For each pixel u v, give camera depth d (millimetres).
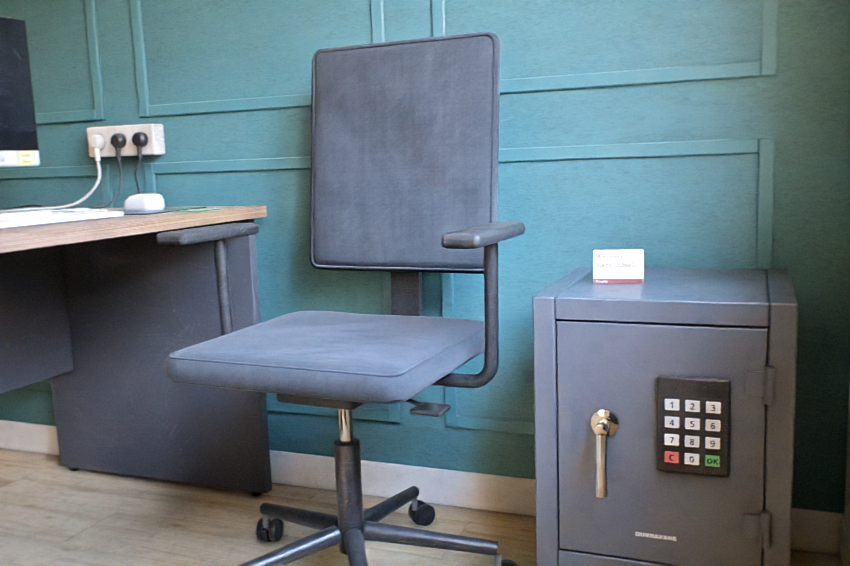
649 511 1402
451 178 1713
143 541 1882
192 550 1829
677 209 1722
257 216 1983
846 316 1635
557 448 1452
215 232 1643
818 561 1681
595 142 1763
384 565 1729
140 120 2190
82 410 2292
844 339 1642
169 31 2115
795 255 1652
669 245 1739
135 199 1893
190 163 2144
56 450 2479
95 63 2208
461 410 1974
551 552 1479
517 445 1934
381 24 1893
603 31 1723
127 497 2141
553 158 1794
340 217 1823
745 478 1335
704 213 1703
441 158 1718
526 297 1872
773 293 1363
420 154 1748
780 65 1610
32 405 2496
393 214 1774
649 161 1728
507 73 1810
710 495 1360
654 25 1684
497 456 1958
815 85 1593
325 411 2107
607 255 1521
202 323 2095
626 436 1397
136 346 2186
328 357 1370
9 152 1891
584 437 1424
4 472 2354
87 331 2241
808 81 1597
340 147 1822
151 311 2150
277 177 2063
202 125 2121
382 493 2083
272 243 2098
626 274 1518
